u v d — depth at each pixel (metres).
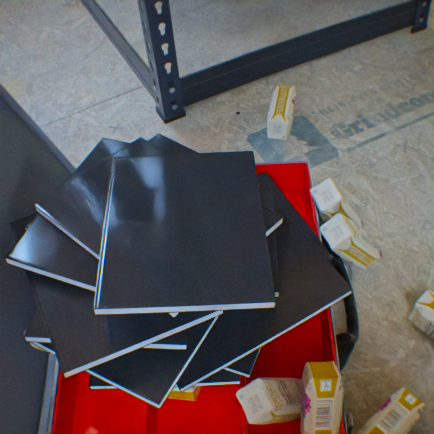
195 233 0.580
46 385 0.655
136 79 1.075
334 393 0.563
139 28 1.044
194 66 0.952
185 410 0.671
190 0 1.093
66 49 1.167
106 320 0.552
